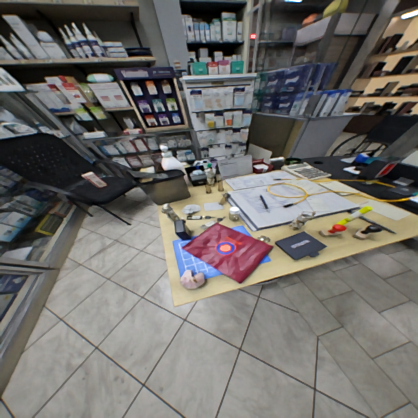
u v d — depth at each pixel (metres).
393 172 0.663
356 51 3.018
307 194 0.595
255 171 0.792
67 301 0.901
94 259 1.133
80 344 0.737
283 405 0.562
